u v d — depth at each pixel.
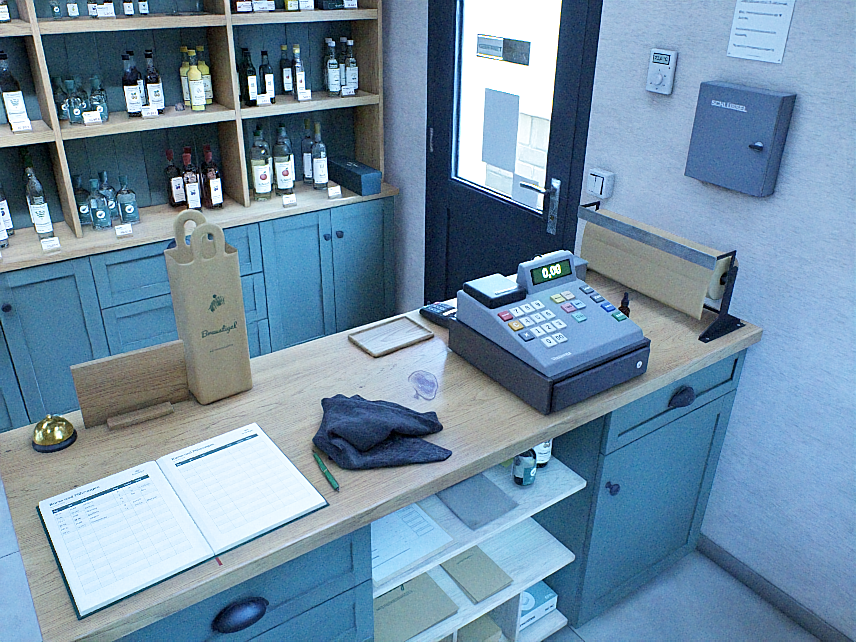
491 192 2.914
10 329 2.605
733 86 1.871
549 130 2.546
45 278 2.608
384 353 1.781
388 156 3.470
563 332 1.622
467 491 1.768
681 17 1.996
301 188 3.333
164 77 2.900
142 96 2.820
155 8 2.780
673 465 2.009
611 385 1.632
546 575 1.898
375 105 3.284
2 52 2.501
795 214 1.872
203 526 1.231
